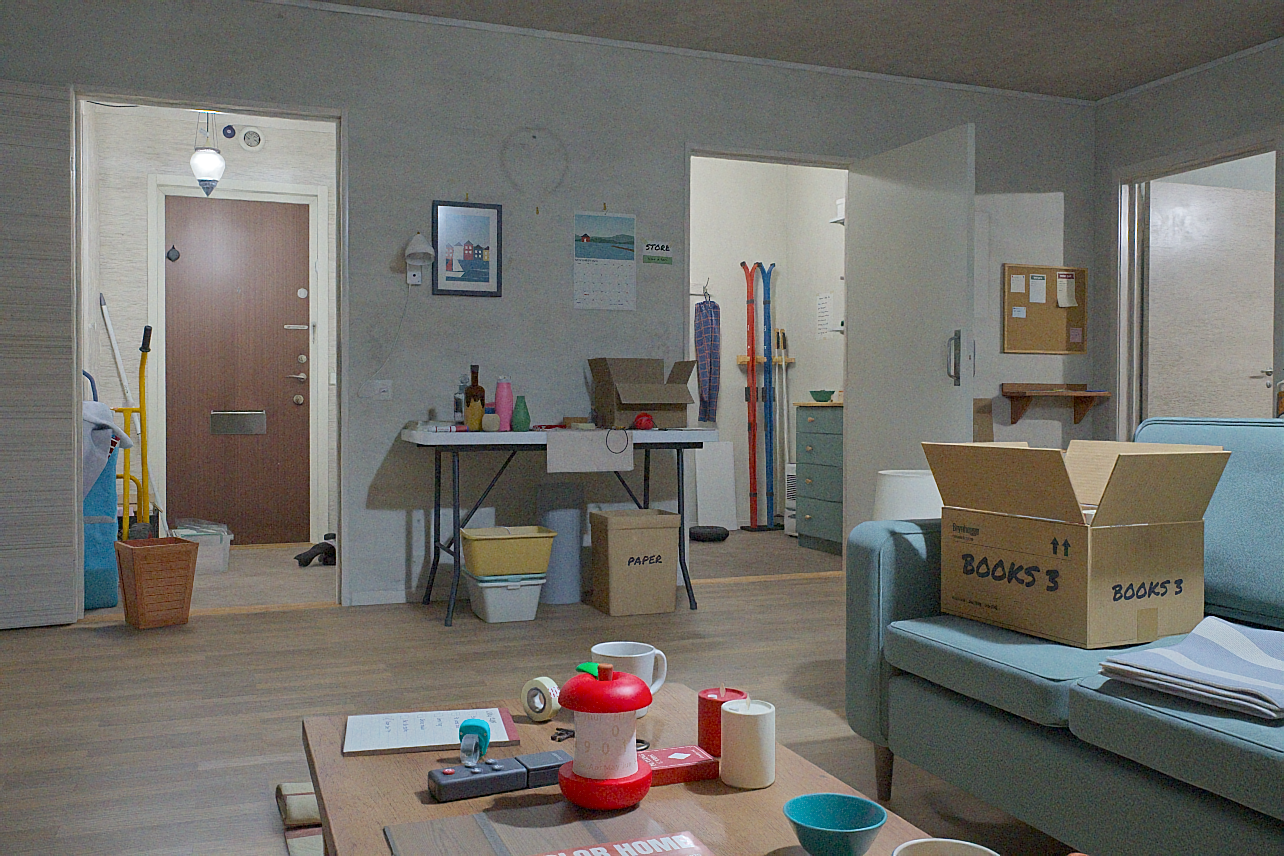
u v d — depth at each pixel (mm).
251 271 6458
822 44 5046
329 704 3105
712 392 7359
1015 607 2051
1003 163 5778
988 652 1953
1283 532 2053
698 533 6792
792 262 7521
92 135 5734
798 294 7444
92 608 4526
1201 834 1534
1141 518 1941
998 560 2091
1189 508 1982
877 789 2374
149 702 3120
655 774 1212
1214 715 1516
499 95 4812
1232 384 6024
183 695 3195
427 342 4718
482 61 4783
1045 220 5882
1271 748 1408
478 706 1530
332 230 6517
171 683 3331
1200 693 1535
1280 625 2050
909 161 4986
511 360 4851
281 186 6399
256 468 6485
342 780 1229
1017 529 2046
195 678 3392
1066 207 5931
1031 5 4545
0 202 4047
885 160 5155
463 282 4753
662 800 1170
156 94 4313
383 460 4659
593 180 4973
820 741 2778
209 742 2755
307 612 4463
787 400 7593
